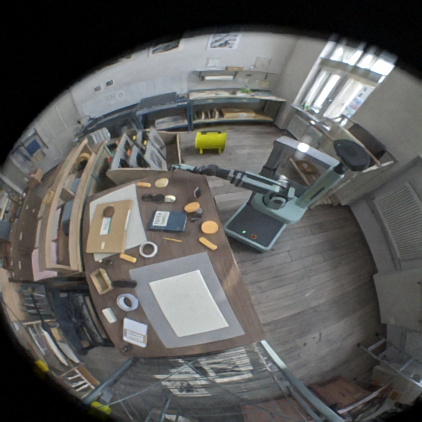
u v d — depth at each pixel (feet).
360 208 6.528
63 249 2.155
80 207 2.533
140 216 2.723
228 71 3.712
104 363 3.100
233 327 2.425
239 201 6.419
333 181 2.474
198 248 2.752
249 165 7.086
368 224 6.380
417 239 3.867
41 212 2.086
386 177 4.215
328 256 6.351
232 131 7.861
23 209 2.174
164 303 2.359
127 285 2.223
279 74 4.271
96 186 3.371
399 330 4.724
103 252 2.304
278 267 5.902
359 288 6.181
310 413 0.865
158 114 6.323
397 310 4.762
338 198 7.109
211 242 2.818
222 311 2.487
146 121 6.543
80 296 2.149
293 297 5.656
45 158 3.469
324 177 2.506
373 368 4.859
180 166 2.771
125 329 1.991
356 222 7.002
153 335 2.133
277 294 5.606
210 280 2.613
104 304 2.104
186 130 7.444
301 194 3.795
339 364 4.891
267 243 5.185
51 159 4.119
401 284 4.670
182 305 2.406
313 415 0.771
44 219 1.452
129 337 1.949
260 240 5.177
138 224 2.657
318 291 5.864
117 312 2.123
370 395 1.829
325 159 2.546
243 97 5.315
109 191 2.743
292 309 5.515
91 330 1.926
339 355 5.071
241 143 7.553
